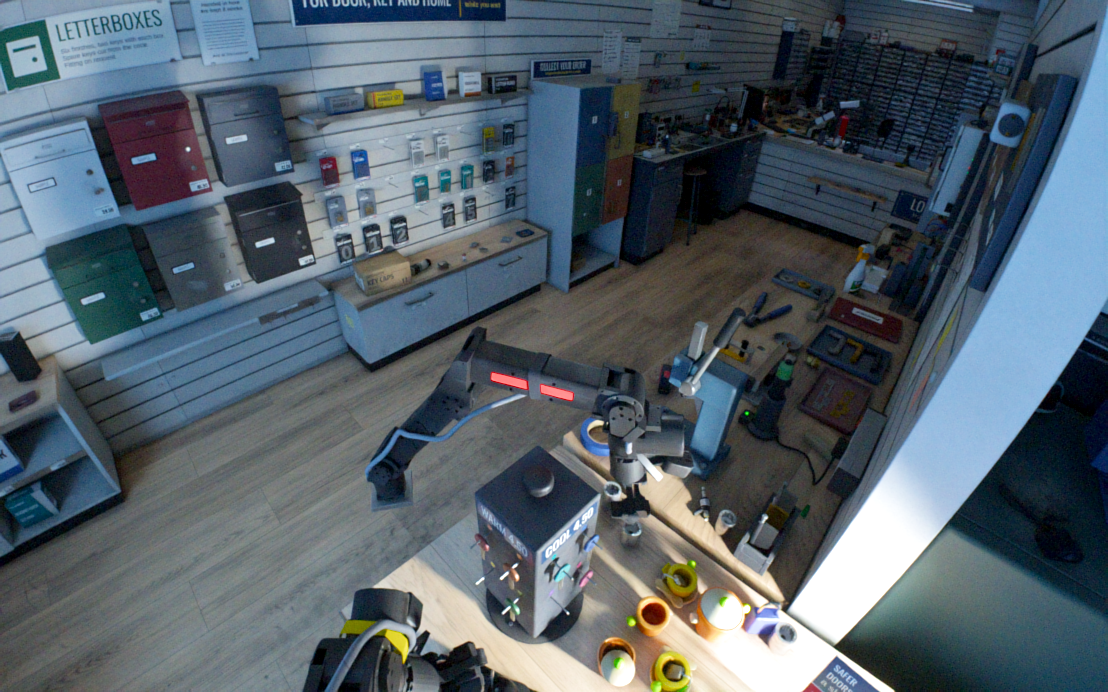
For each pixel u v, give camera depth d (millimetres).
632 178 3515
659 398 1304
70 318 1687
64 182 1419
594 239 3843
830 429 1224
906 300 1859
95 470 1838
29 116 1347
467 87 2467
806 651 718
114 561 1617
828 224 4511
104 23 1393
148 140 1568
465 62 2549
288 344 2480
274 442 2178
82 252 1547
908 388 918
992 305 458
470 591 792
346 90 2157
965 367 499
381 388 2527
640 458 719
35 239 1500
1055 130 400
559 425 2366
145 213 1760
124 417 1986
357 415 2355
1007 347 460
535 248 3154
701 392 1014
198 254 1861
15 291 1510
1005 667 637
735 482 1076
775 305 1745
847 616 746
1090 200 363
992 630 639
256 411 2335
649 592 803
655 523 917
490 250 2920
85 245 1578
